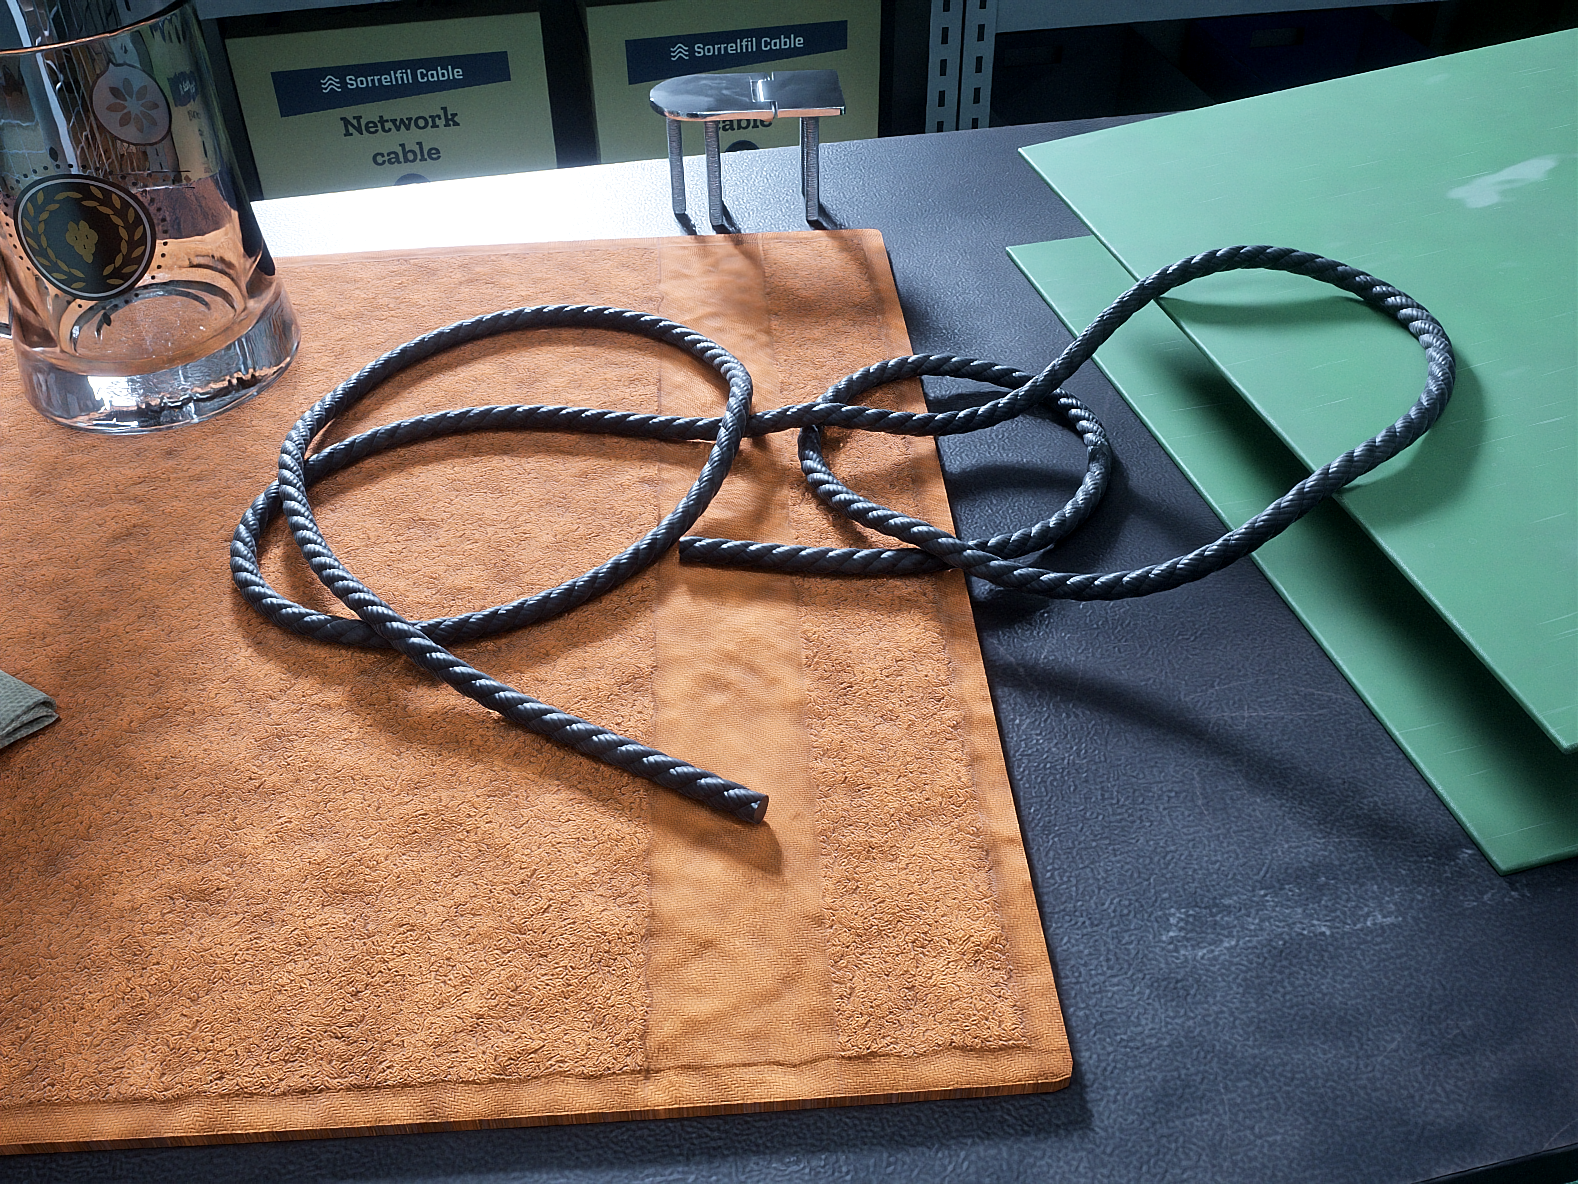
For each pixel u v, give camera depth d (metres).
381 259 0.559
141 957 0.313
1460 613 0.335
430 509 0.436
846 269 0.547
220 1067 0.292
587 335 0.513
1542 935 0.318
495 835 0.339
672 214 0.594
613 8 1.690
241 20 1.673
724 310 0.525
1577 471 0.367
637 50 1.728
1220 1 1.721
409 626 0.376
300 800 0.348
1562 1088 0.289
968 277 0.550
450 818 0.343
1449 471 0.373
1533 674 0.319
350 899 0.325
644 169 0.628
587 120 1.929
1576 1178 0.290
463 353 0.504
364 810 0.345
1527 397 0.392
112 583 0.411
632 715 0.368
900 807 0.344
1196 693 0.378
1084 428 0.461
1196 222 0.482
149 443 0.465
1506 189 0.477
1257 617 0.400
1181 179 0.505
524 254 0.560
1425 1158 0.278
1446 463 0.376
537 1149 0.283
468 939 0.316
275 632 0.394
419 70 1.691
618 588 0.407
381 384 0.490
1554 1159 0.281
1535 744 0.358
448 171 1.776
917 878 0.328
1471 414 0.390
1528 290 0.431
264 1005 0.304
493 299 0.533
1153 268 0.463
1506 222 0.461
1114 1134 0.284
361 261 0.558
